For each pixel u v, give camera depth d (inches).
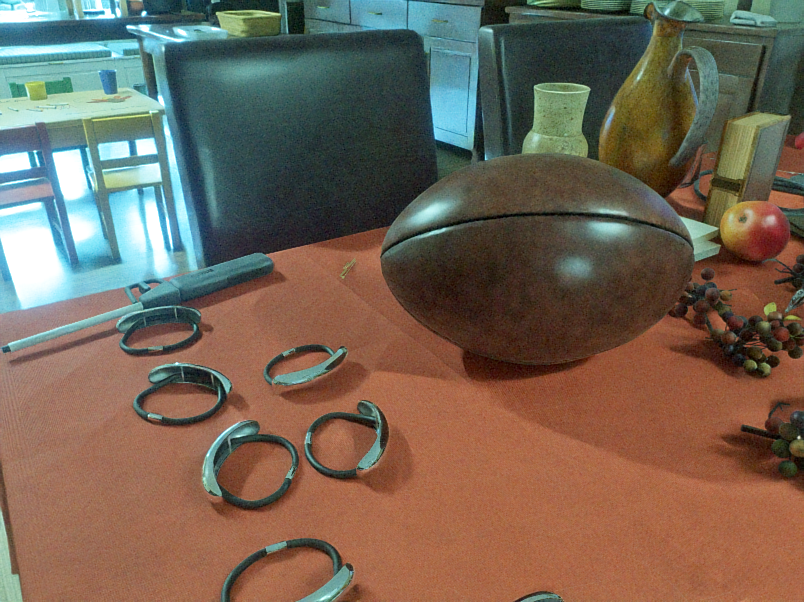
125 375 22.62
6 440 19.49
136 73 200.27
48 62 185.29
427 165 41.97
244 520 16.85
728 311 23.99
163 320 25.89
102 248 108.16
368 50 38.50
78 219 119.93
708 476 18.37
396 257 21.38
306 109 36.75
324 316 26.40
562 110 33.44
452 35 139.49
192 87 33.60
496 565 15.65
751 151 30.91
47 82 123.88
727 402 21.43
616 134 35.44
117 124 96.91
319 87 37.02
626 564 15.69
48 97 116.07
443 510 17.19
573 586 15.14
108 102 112.41
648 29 49.82
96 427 20.11
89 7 205.02
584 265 19.26
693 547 16.15
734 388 22.13
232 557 15.81
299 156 36.92
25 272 99.87
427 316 21.46
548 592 14.25
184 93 33.50
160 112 108.35
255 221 36.33
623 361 23.57
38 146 93.45
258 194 36.10
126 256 105.35
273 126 35.90
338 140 38.03
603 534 16.50
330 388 22.01
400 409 21.01
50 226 107.15
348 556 15.86
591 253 19.24
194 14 142.97
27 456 18.89
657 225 20.20
